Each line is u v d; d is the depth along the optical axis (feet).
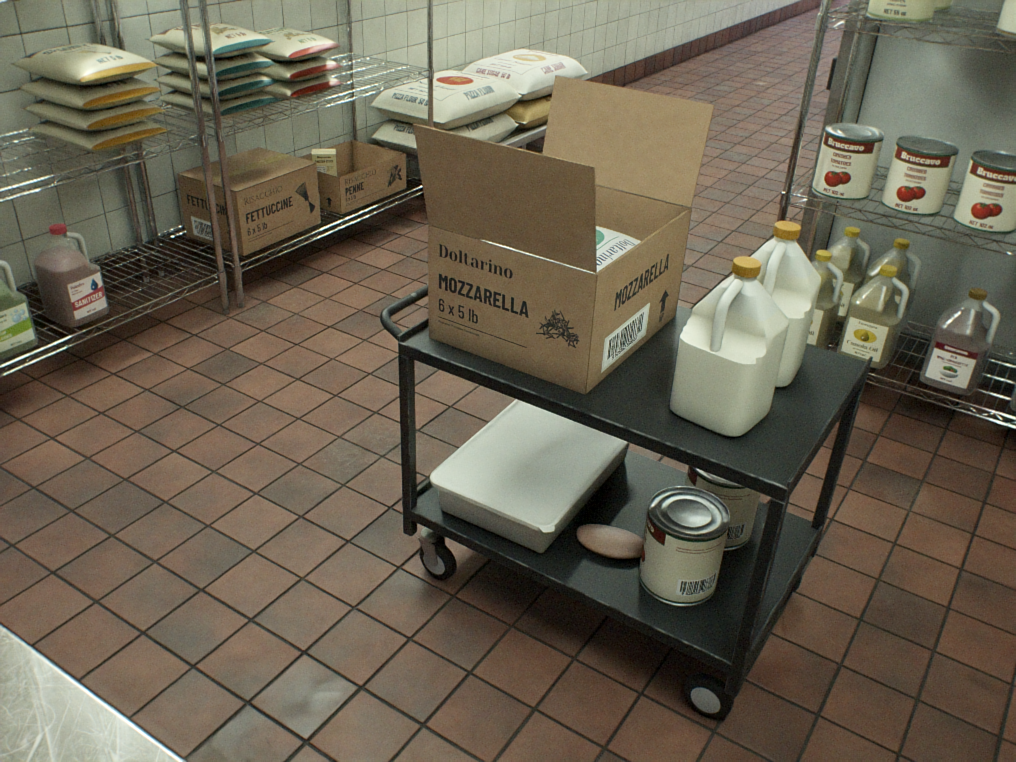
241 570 6.989
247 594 6.777
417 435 8.602
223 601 6.712
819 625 6.725
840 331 10.429
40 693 2.358
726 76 21.628
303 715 5.888
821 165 8.406
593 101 6.187
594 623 6.660
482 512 6.393
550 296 5.311
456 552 7.249
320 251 12.129
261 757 5.615
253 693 6.022
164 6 10.296
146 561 7.036
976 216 7.797
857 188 8.313
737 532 6.335
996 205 7.678
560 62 15.255
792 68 22.620
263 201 10.620
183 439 8.411
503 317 5.580
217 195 10.431
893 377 9.854
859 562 7.325
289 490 7.834
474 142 4.983
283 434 8.534
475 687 6.130
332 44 10.745
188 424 8.618
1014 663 6.484
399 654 6.346
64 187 9.979
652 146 6.041
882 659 6.470
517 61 15.125
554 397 5.447
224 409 8.855
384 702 6.013
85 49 8.719
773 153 16.572
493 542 6.387
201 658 6.257
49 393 8.980
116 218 10.649
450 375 9.551
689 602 5.916
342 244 12.352
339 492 7.836
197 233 10.930
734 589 6.080
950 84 8.771
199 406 8.883
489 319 5.651
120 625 6.477
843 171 8.249
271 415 8.798
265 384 9.270
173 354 9.706
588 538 6.353
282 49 10.280
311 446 8.389
